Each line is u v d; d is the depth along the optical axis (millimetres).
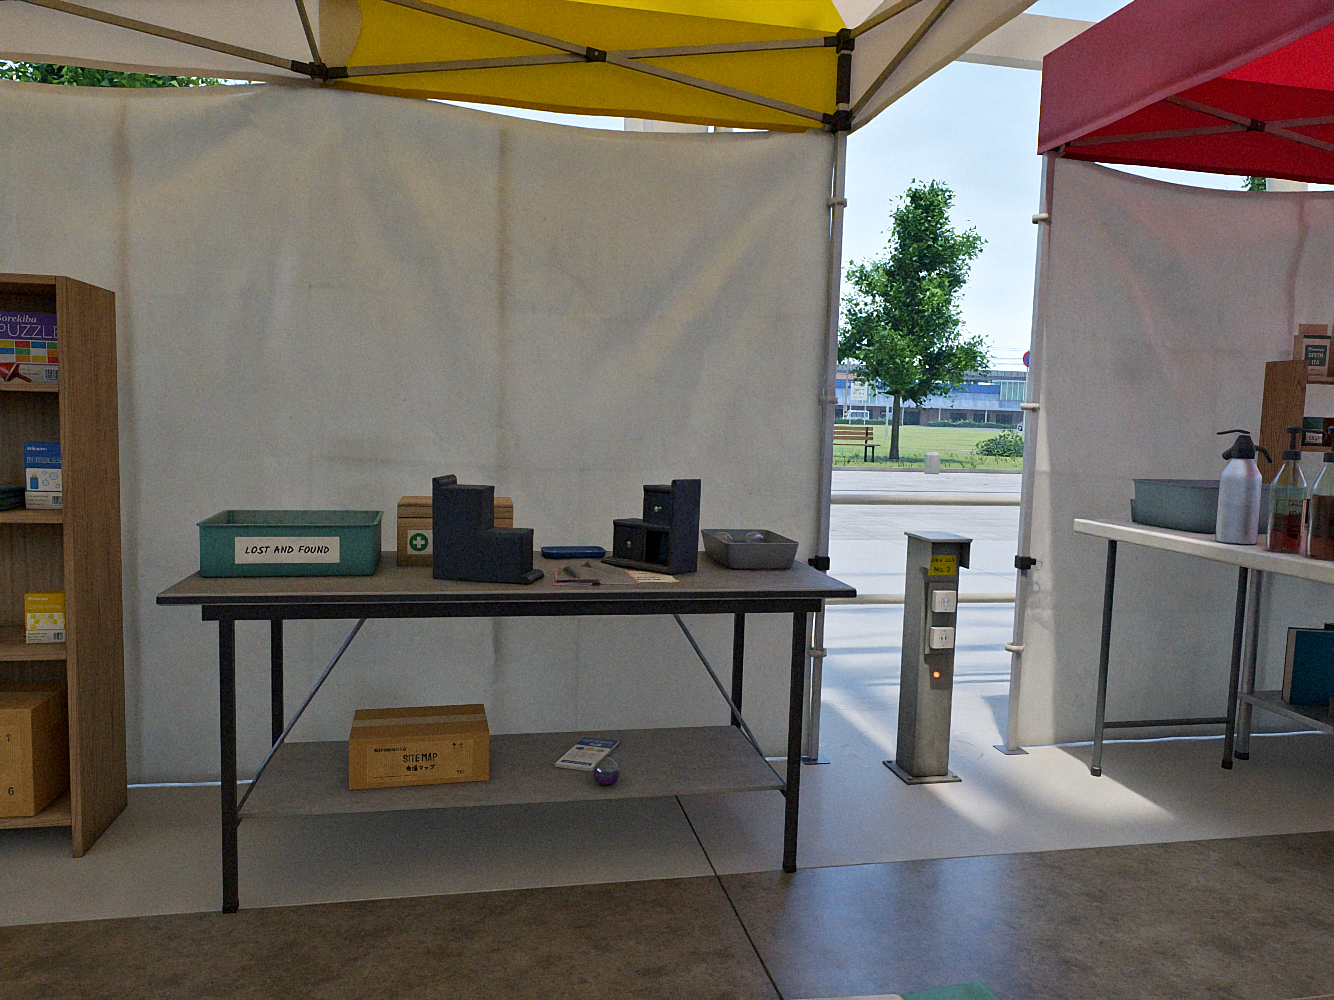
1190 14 2384
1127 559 3256
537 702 2893
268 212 2609
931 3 2360
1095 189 3105
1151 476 3252
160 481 2622
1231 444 3297
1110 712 3301
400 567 2312
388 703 2791
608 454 2867
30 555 2435
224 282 2608
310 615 1985
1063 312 3100
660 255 2825
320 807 2099
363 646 2762
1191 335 3270
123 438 2596
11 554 2426
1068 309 3108
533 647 2876
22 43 2441
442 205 2700
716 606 2162
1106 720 3300
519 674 2872
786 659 3034
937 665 2875
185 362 2617
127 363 2570
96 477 2316
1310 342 3023
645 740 2593
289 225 2629
